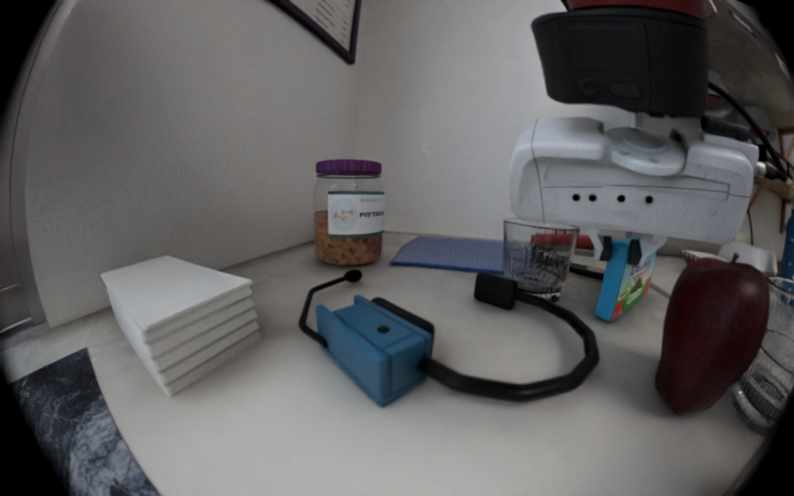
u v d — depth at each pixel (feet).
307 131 1.506
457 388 0.334
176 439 0.186
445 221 2.070
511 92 1.704
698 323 0.180
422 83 1.899
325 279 0.952
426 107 1.934
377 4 1.829
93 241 0.390
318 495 0.183
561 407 0.318
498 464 0.233
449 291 0.874
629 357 0.401
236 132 0.977
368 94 2.054
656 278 0.907
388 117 2.044
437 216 2.082
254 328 0.495
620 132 0.395
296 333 0.558
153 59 0.452
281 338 0.528
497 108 1.768
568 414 0.298
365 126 2.120
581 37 0.232
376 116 2.073
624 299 0.592
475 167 1.916
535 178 0.502
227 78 0.834
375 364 0.336
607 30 0.194
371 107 2.070
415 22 1.783
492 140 1.834
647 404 0.251
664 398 0.243
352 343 0.380
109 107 0.355
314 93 1.493
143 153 0.551
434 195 2.057
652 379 0.306
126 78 0.377
